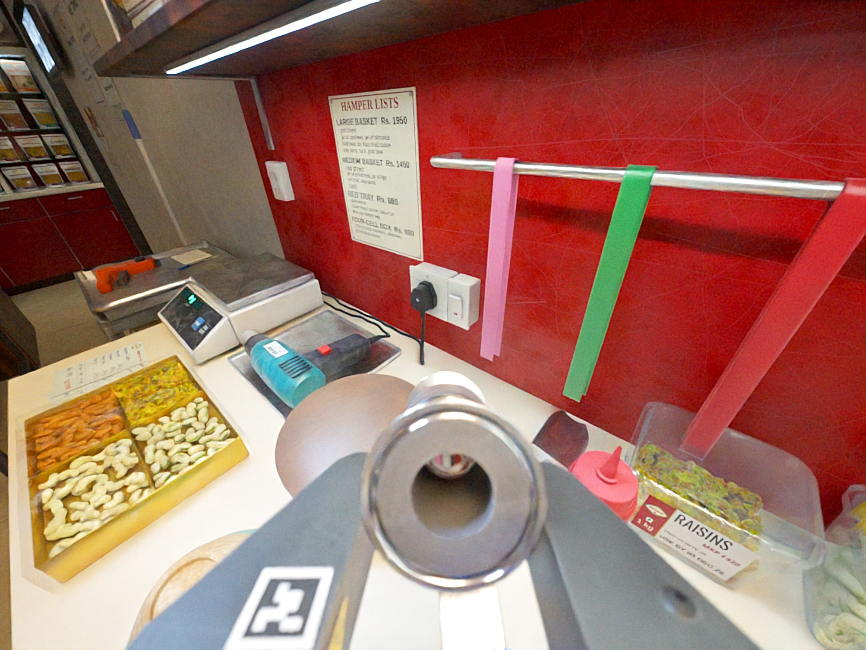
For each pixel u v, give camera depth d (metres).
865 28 0.209
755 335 0.266
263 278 0.755
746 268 0.301
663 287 0.353
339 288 0.841
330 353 0.582
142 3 0.459
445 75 0.410
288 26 0.297
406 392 0.439
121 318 0.869
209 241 1.524
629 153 0.322
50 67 1.918
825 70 0.226
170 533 0.386
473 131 0.418
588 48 0.307
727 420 0.307
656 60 0.280
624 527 0.083
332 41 0.406
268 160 0.797
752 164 0.270
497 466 0.085
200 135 1.053
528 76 0.350
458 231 0.505
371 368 0.624
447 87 0.416
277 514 0.085
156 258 1.300
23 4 2.282
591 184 0.356
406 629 0.306
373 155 0.551
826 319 0.280
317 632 0.058
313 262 0.875
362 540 0.085
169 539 0.380
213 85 0.852
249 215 1.071
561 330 0.461
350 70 0.507
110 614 0.322
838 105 0.229
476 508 0.095
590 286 0.406
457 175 0.463
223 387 0.597
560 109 0.344
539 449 0.424
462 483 0.117
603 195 0.353
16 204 2.812
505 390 0.567
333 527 0.081
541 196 0.397
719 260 0.311
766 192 0.229
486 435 0.086
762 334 0.262
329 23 0.329
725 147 0.276
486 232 0.472
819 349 0.291
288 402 0.506
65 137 3.010
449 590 0.083
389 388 0.443
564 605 0.068
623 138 0.319
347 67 0.508
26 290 3.062
